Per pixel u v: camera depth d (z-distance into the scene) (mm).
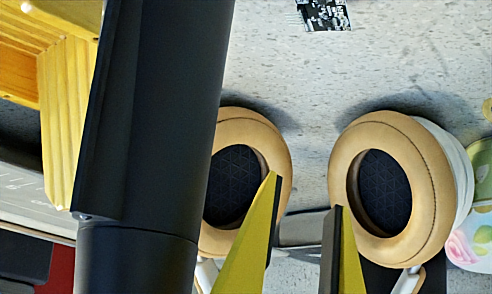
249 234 145
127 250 146
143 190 150
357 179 421
